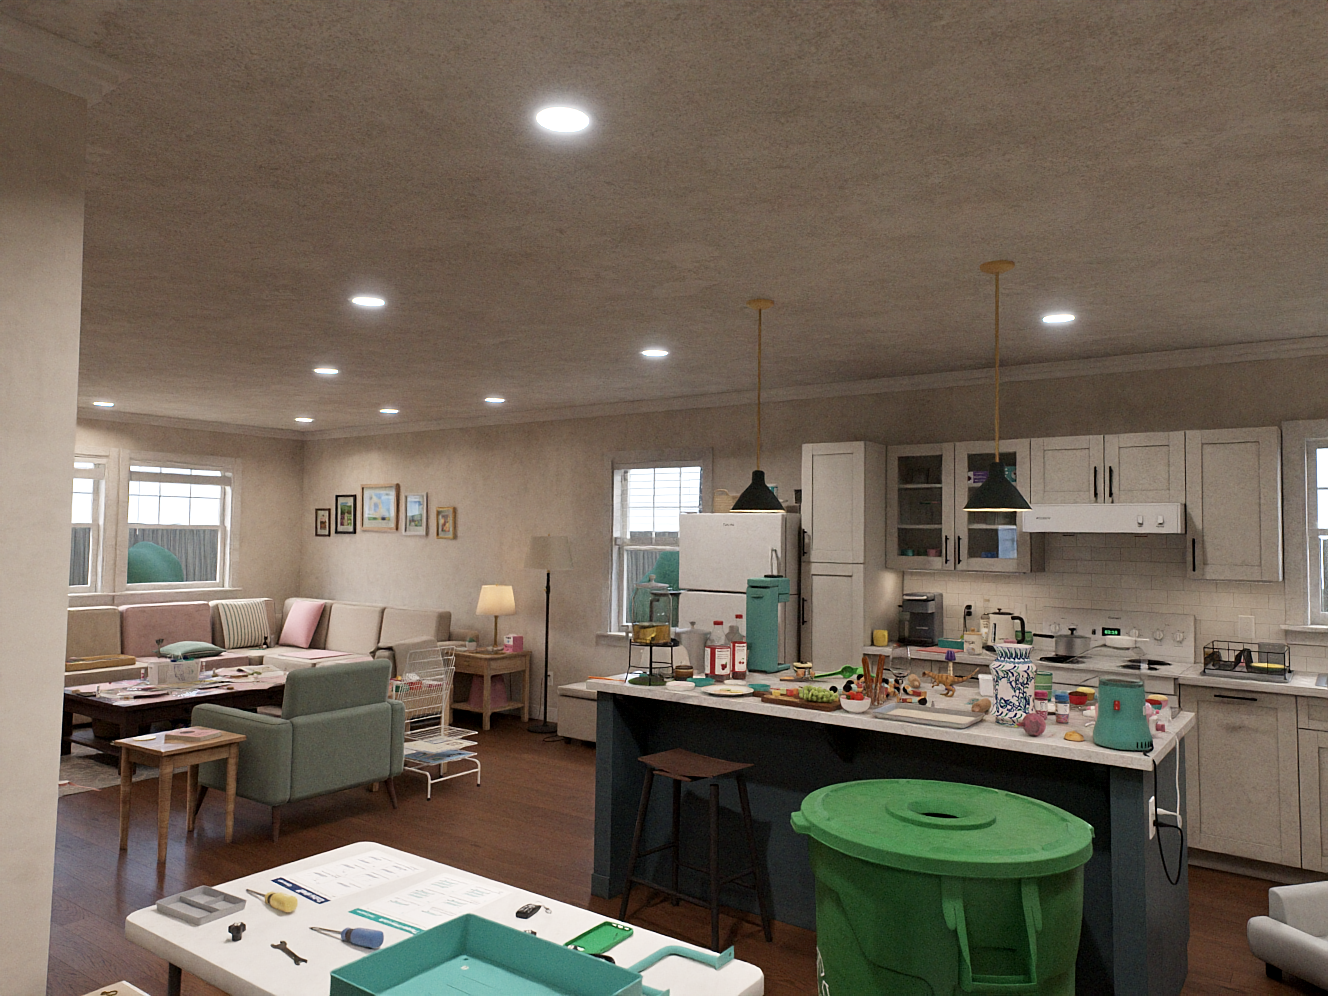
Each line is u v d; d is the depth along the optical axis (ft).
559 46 6.681
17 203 6.678
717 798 11.503
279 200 9.882
